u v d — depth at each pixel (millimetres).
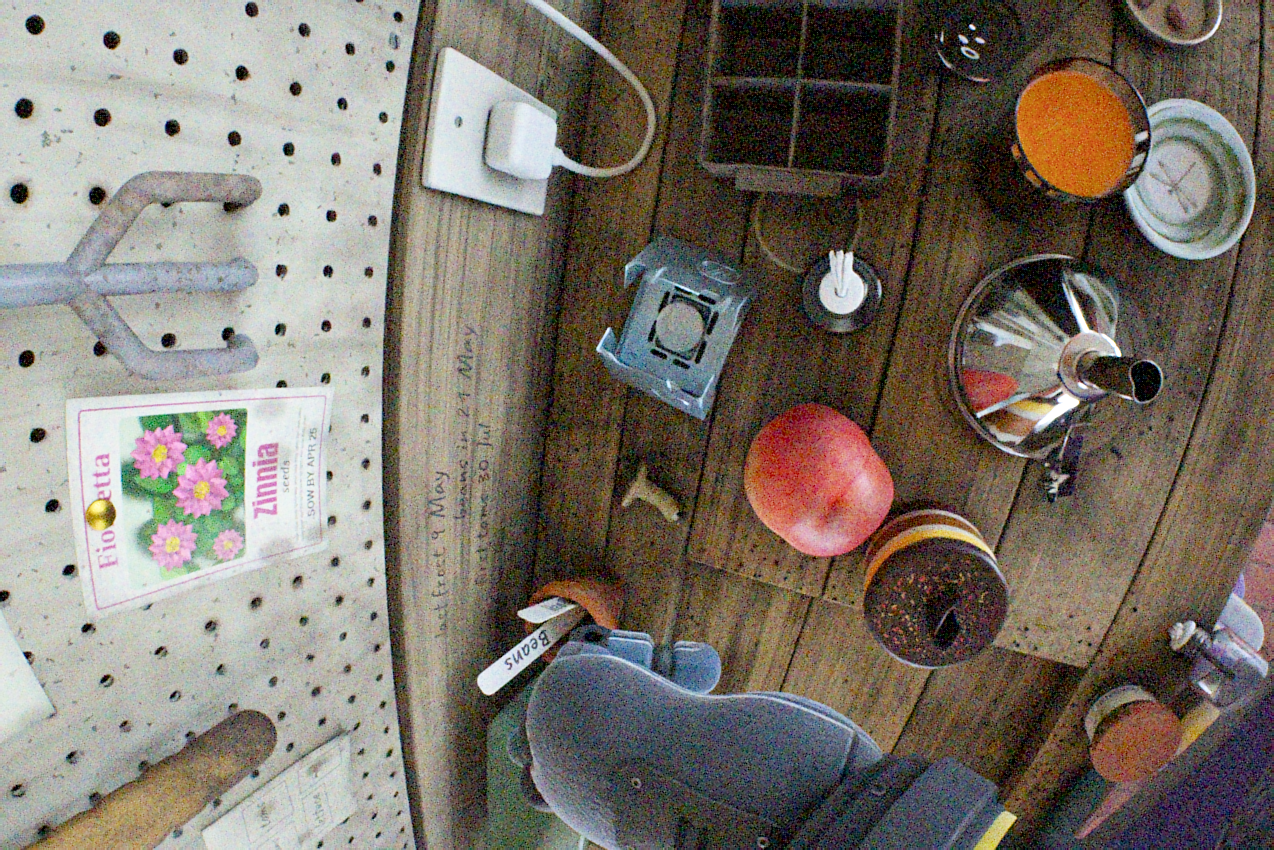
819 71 295
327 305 222
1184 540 274
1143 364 185
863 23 258
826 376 344
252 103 158
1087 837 358
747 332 356
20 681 114
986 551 269
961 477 326
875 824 79
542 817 360
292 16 157
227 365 150
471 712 420
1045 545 313
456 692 390
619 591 429
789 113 309
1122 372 184
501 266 323
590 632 189
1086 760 327
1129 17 210
